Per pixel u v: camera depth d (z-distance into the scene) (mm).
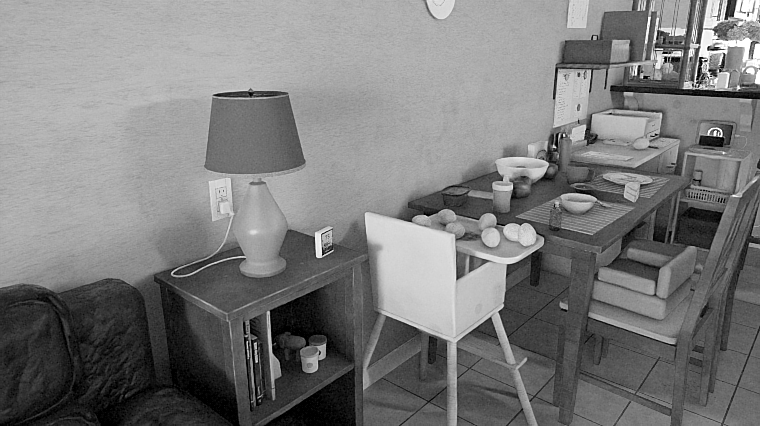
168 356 1535
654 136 3466
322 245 1523
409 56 2091
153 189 1407
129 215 1372
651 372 2371
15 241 1189
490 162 2731
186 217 1495
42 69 1166
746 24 3613
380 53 1964
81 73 1226
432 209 2153
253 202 1372
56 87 1193
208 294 1316
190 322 1398
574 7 3109
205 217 1541
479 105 2548
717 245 1630
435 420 2078
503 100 2712
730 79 3474
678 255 1911
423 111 2226
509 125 2809
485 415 2105
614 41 2921
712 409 2133
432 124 2291
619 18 3398
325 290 1670
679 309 1943
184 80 1415
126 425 1126
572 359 1957
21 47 1130
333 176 1900
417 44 2114
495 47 2558
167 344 1496
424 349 2178
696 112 3830
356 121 1936
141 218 1398
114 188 1331
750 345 2576
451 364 1621
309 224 1856
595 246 1753
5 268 1184
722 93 3399
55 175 1225
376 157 2056
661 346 1817
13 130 1147
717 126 3654
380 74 1985
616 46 2963
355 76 1889
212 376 1385
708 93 3448
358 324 1611
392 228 1610
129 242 1385
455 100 2388
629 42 3134
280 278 1402
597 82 3632
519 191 2237
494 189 2075
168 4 1346
